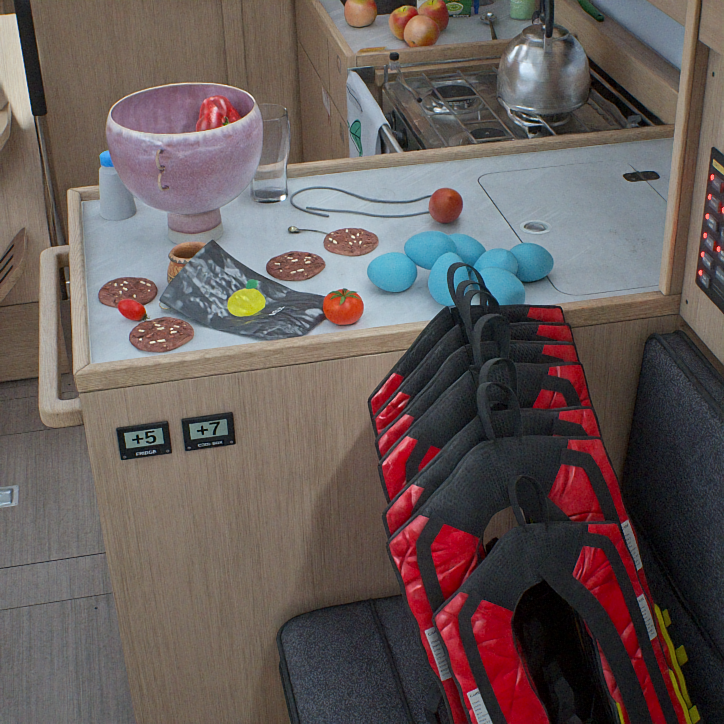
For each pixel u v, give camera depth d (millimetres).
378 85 2826
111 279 1984
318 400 1819
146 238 2103
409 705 1814
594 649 1620
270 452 1847
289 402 1810
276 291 1920
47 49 3476
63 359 3418
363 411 1844
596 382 1905
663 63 2674
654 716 1595
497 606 1518
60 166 3653
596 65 2940
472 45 2854
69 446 3174
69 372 3442
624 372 1906
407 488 1546
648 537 1899
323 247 2057
